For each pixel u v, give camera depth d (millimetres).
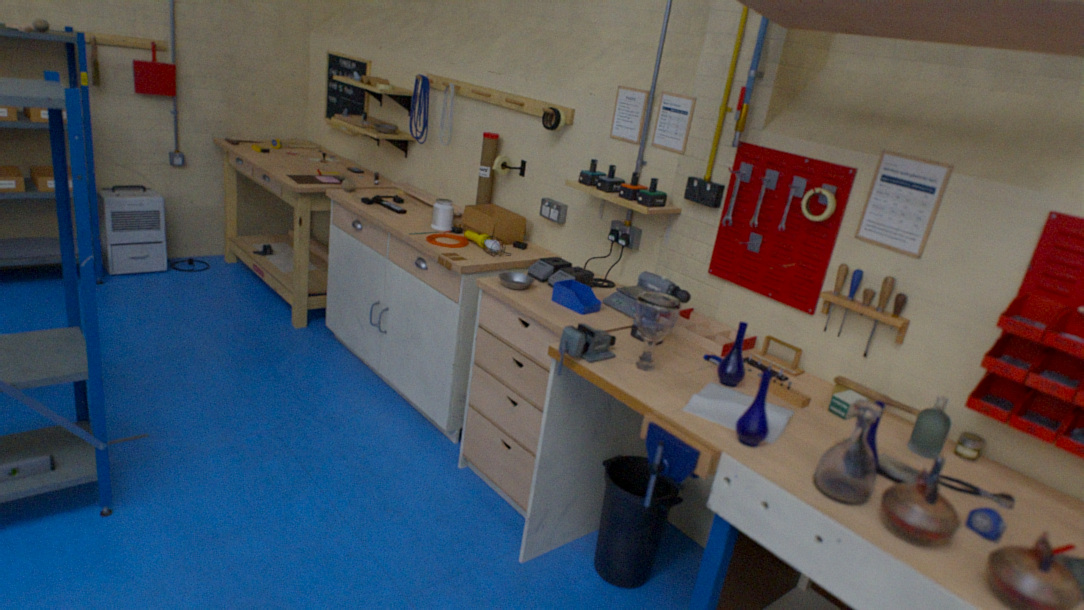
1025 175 1944
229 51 4875
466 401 3085
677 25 3077
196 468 2915
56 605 2189
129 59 4524
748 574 2193
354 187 3926
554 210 3312
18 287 4279
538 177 3435
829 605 2454
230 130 5061
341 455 3151
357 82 4168
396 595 2432
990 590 1485
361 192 3980
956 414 2118
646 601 2582
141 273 4766
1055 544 1684
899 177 2154
